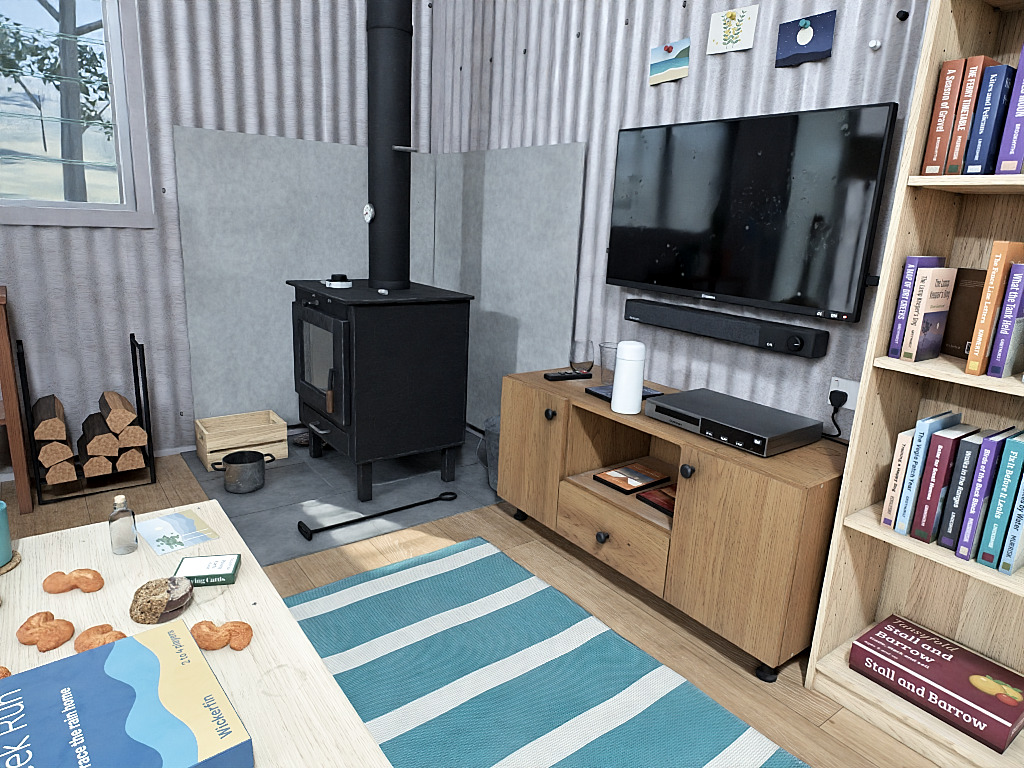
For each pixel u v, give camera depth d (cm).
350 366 213.5
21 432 201.9
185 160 238.6
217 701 73.5
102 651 80.6
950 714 126.4
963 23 118.4
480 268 279.1
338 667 144.5
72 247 228.1
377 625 160.1
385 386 219.2
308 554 191.5
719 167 174.0
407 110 224.4
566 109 231.3
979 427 137.6
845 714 139.0
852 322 150.5
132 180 236.6
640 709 136.9
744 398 186.8
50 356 230.4
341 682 139.8
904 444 127.1
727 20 176.4
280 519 211.1
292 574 181.1
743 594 144.2
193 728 69.6
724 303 187.2
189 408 261.9
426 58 288.9
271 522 208.8
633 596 178.9
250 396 272.1
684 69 189.1
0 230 214.1
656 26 196.8
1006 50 127.0
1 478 229.1
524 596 175.2
